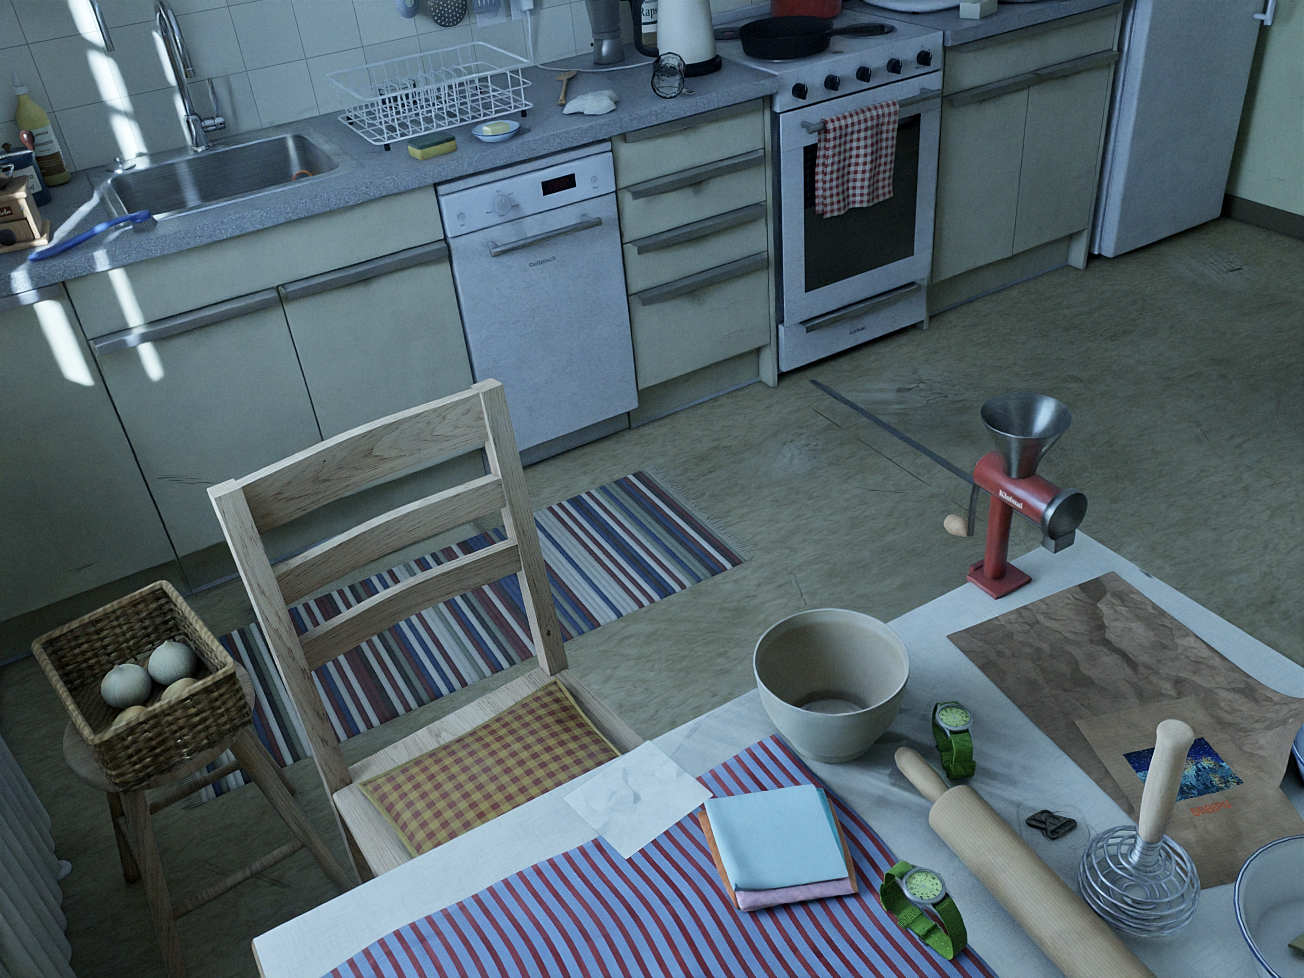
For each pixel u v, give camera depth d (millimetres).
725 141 2895
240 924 1991
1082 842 1085
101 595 2678
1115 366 3306
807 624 1238
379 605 1574
